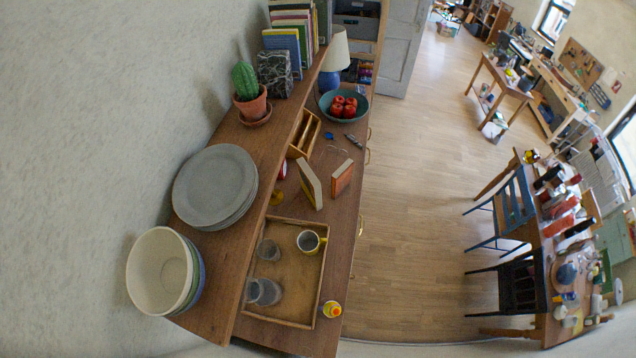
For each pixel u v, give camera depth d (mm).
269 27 681
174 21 282
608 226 1077
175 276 300
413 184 1907
